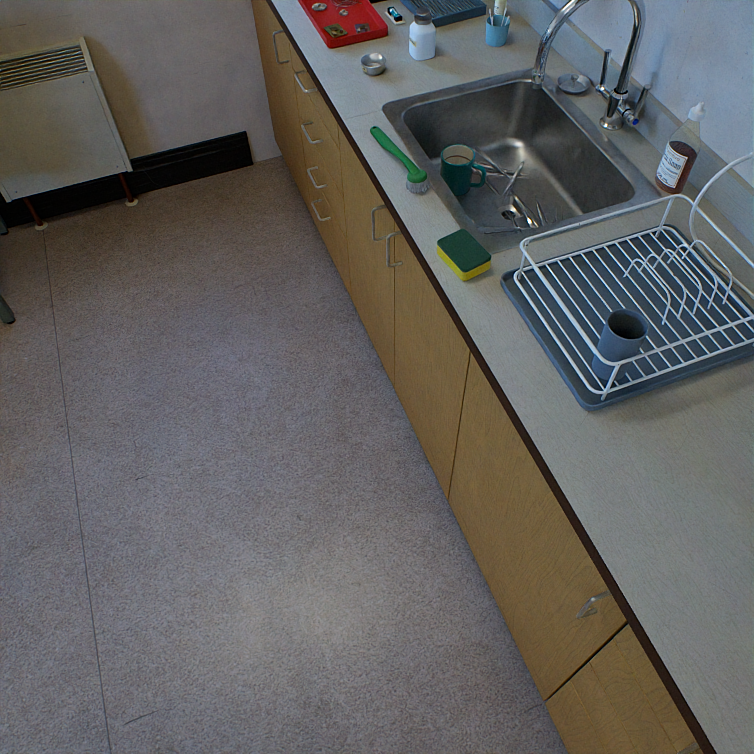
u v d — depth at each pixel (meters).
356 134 1.529
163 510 1.984
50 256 2.614
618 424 1.072
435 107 1.613
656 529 0.970
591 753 1.349
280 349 2.318
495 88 1.633
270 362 2.287
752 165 1.257
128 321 2.411
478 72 1.661
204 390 2.228
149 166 2.736
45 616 1.814
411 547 1.898
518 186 1.667
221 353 2.315
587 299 1.189
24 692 1.704
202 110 2.644
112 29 2.298
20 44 2.231
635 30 1.342
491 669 1.706
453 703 1.663
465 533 1.786
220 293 2.476
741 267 1.260
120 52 2.366
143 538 1.935
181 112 2.619
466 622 1.775
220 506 1.986
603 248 1.291
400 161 1.468
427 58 1.696
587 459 1.038
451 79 1.646
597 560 0.962
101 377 2.271
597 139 1.489
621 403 1.095
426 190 1.411
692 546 0.954
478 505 1.582
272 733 1.636
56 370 2.293
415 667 1.714
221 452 2.091
